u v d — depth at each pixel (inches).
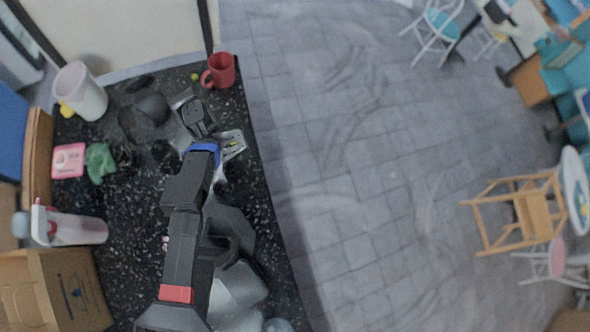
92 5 17.75
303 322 23.13
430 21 67.63
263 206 26.53
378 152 67.24
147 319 8.16
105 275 19.56
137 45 26.63
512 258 66.76
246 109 29.74
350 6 86.01
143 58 29.31
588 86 82.13
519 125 90.67
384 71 77.85
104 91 26.05
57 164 21.39
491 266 63.79
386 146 68.46
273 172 59.15
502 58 106.49
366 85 73.99
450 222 65.41
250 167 27.60
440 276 59.22
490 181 71.85
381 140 68.71
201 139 17.43
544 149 92.33
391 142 69.38
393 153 68.26
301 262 53.64
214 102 29.12
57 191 20.56
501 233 68.82
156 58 30.53
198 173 14.34
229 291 22.38
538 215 43.49
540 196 42.60
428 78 82.29
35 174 17.71
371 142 67.75
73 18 17.55
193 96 26.53
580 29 60.79
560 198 44.57
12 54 34.27
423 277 58.19
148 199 23.74
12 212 32.90
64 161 21.82
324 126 66.10
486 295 60.07
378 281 55.62
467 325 55.42
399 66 80.46
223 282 21.10
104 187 22.68
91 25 19.92
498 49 108.68
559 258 50.73
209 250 17.91
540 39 71.07
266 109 64.05
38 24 14.87
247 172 27.34
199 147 16.20
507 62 107.14
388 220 61.46
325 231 57.21
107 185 22.85
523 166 82.64
